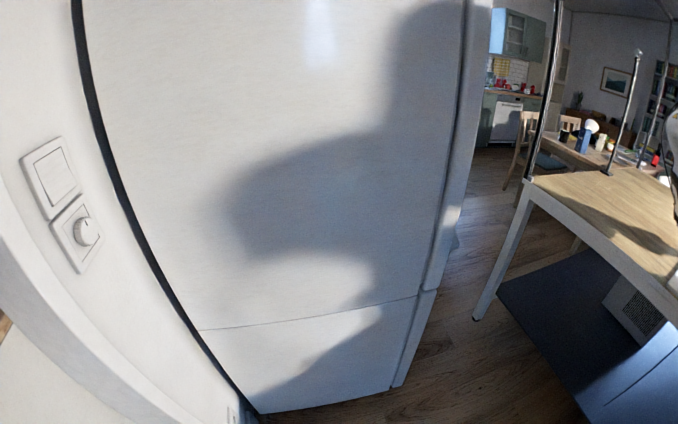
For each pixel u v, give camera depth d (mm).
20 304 170
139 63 266
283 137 376
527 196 898
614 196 788
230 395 738
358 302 612
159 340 429
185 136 338
